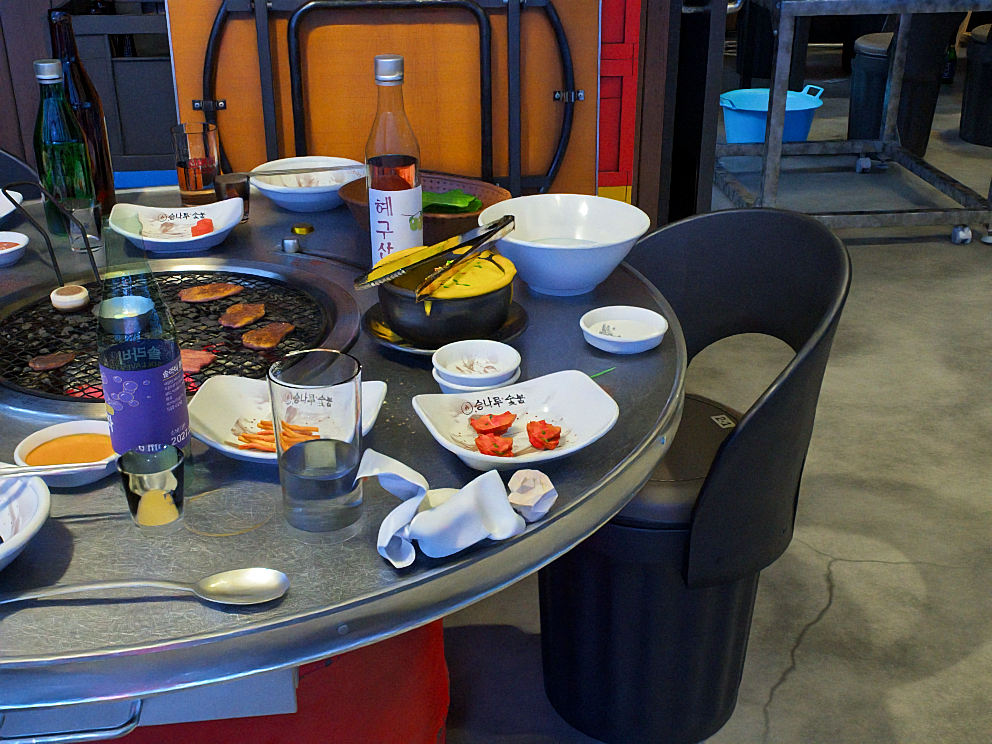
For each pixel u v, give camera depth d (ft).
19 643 2.571
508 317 4.130
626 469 3.235
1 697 2.531
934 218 11.742
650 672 5.265
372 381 3.449
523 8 7.118
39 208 5.416
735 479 4.719
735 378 9.144
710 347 9.680
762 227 5.438
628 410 3.568
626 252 4.341
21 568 2.826
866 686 5.913
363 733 4.062
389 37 7.237
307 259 4.795
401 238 4.413
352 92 7.319
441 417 3.369
